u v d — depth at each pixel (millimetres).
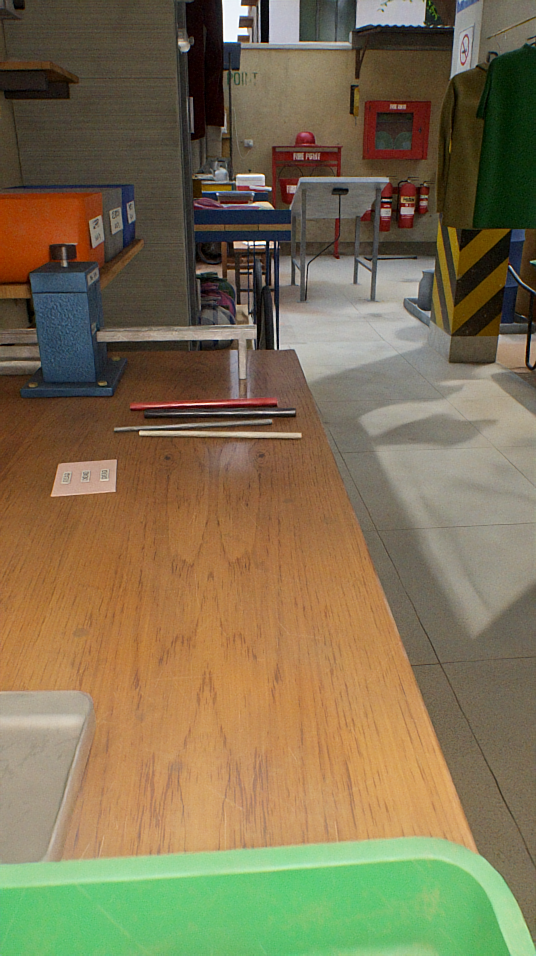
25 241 1099
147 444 757
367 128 7713
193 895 250
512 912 234
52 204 1078
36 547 556
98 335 935
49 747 363
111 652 438
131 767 354
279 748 366
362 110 7845
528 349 3891
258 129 7859
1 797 334
